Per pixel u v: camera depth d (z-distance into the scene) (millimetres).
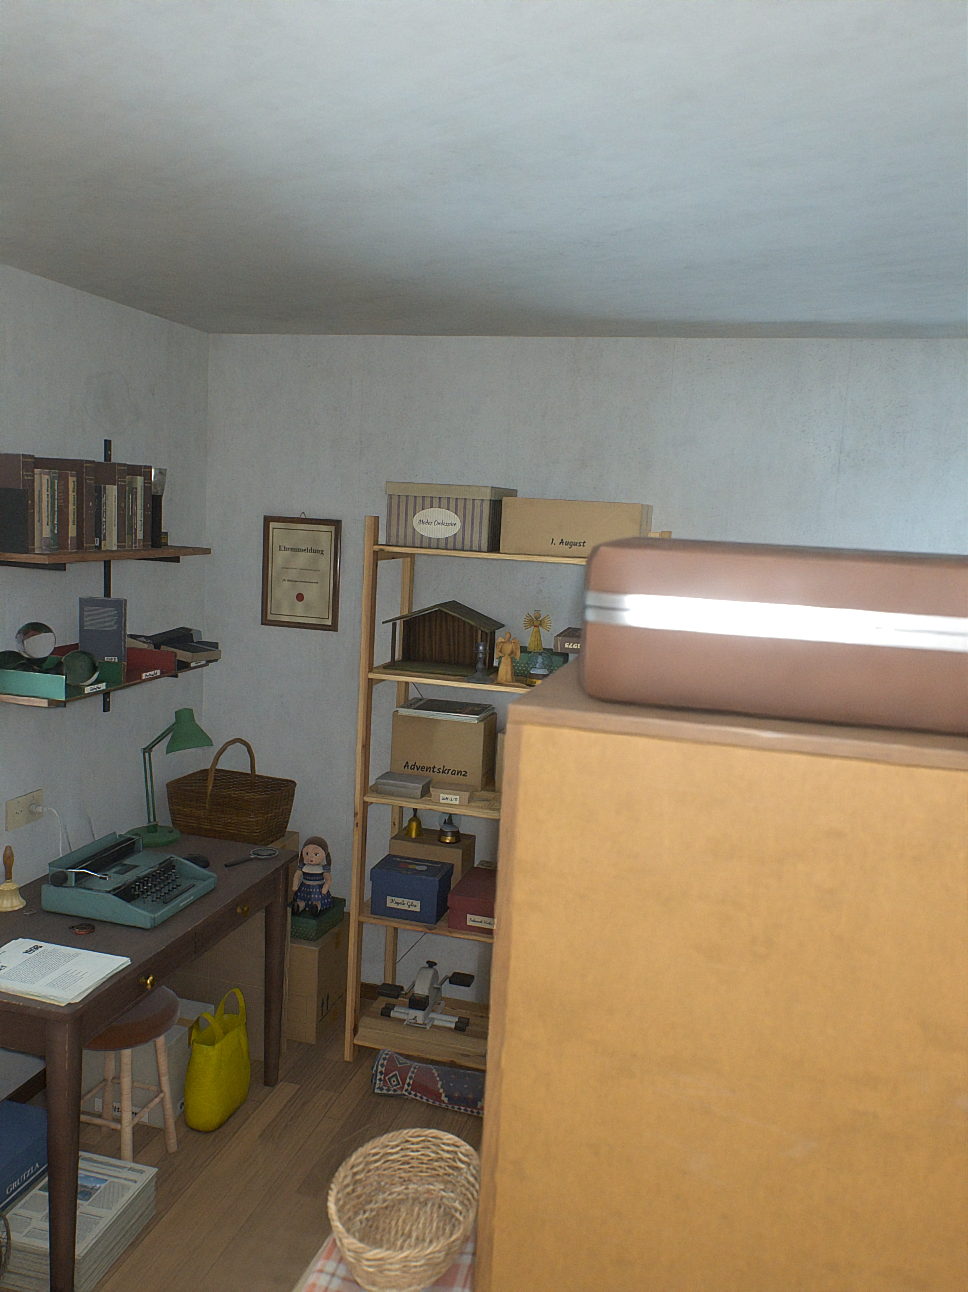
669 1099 1002
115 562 3317
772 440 3256
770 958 960
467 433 3520
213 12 1240
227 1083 3042
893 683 950
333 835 3829
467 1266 1373
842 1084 955
